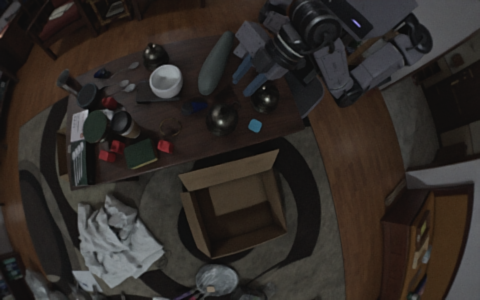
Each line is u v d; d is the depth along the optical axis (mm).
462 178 577
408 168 1419
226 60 503
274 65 268
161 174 933
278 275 914
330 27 178
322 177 1139
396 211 1144
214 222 929
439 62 1530
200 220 811
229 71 552
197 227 749
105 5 1124
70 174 358
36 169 645
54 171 717
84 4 681
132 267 697
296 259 964
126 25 1113
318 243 1020
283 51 240
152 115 467
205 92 483
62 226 637
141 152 409
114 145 387
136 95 457
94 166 391
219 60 475
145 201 873
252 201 1002
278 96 491
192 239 880
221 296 805
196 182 698
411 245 752
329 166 1180
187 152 467
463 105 1178
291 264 949
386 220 1123
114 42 1053
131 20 1132
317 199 1094
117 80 464
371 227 1152
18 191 490
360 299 949
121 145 418
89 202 767
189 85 512
